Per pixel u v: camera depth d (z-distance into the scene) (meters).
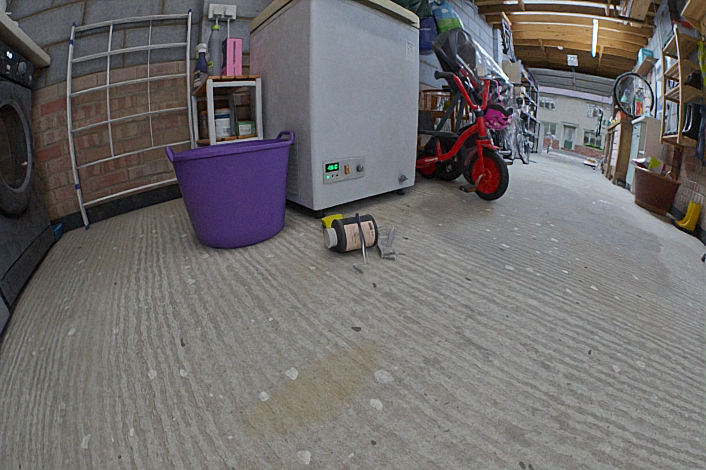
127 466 0.139
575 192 1.492
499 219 0.910
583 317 0.383
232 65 0.920
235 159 0.568
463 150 1.360
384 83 0.866
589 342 0.320
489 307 0.454
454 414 0.261
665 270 0.468
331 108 0.753
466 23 2.595
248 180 0.613
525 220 0.905
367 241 0.656
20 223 0.377
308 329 0.416
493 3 2.500
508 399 0.266
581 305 0.417
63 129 0.644
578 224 0.875
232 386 0.296
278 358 0.354
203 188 0.580
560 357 0.310
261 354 0.358
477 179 1.099
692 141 0.676
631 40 1.572
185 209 1.028
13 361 0.157
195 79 0.930
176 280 0.525
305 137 0.770
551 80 4.786
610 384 0.227
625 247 0.653
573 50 3.025
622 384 0.216
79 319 0.339
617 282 0.468
